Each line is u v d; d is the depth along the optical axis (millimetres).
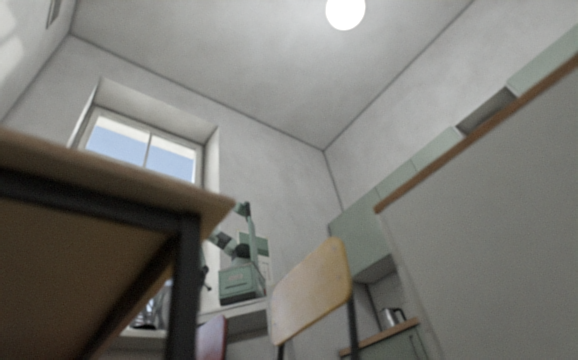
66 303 743
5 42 1501
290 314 883
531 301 442
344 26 2162
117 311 755
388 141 3344
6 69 1646
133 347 1701
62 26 2449
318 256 862
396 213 673
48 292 693
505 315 461
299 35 3036
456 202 574
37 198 425
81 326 853
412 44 3269
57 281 664
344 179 3719
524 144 512
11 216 500
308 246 2838
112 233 569
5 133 401
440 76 3057
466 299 510
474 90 2717
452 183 592
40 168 437
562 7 2348
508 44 2597
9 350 905
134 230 571
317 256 867
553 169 470
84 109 2349
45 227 531
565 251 429
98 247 595
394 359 1938
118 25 2744
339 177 3803
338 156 3943
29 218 509
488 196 532
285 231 2783
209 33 2904
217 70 3182
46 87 2239
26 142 410
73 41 2707
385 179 2777
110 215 471
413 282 593
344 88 3553
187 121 3099
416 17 3064
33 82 2201
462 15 3071
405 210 658
